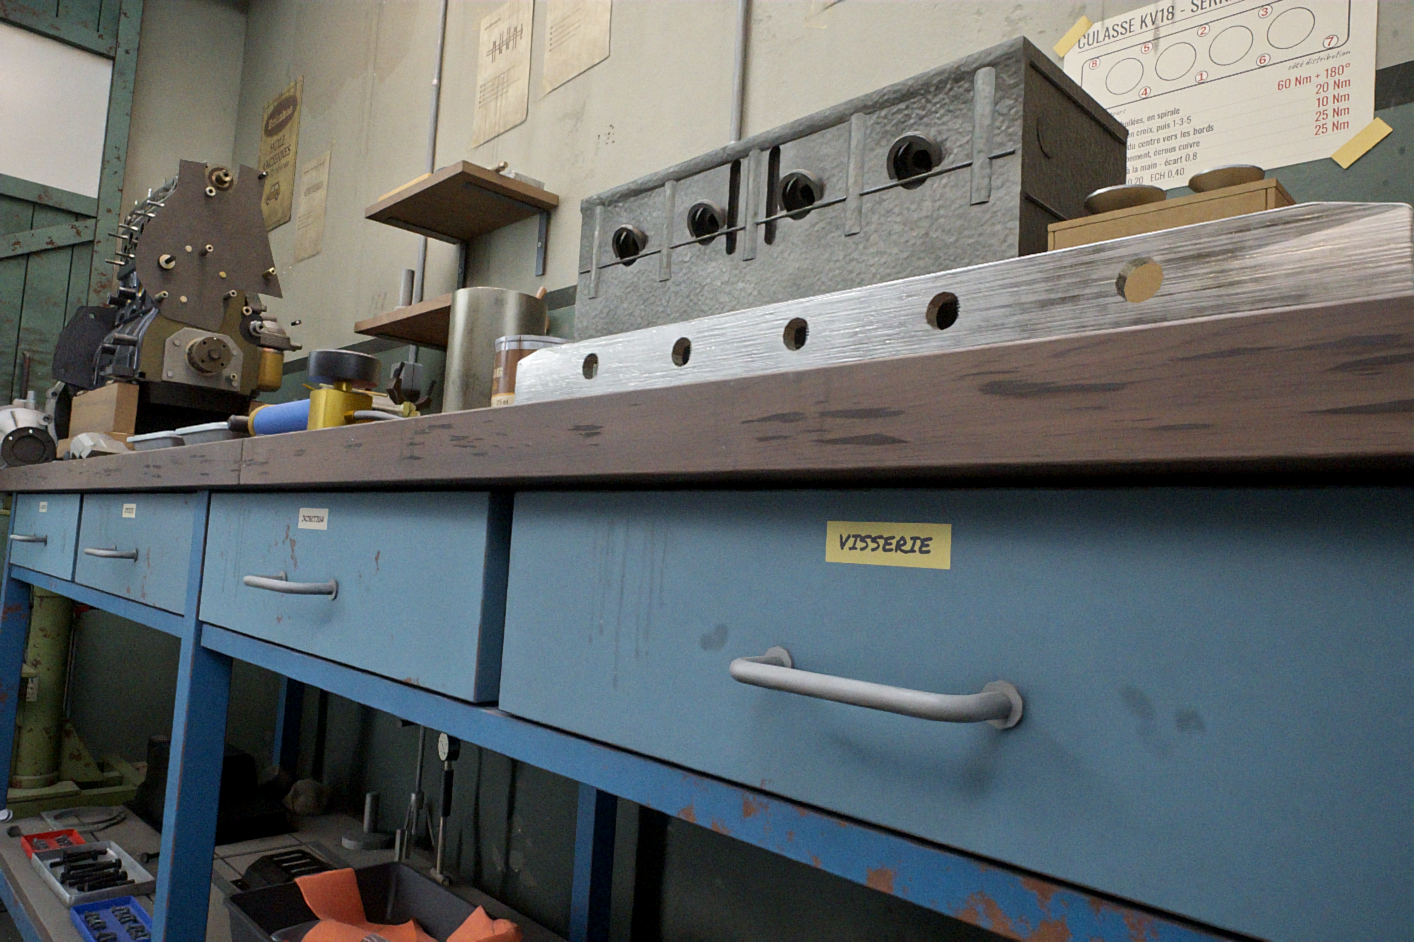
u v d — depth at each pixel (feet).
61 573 5.021
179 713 3.366
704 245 2.254
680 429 1.473
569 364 1.788
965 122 1.761
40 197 9.212
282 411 2.907
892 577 1.279
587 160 5.710
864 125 1.931
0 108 9.085
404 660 2.233
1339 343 0.846
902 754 1.241
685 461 1.457
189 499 3.550
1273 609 0.951
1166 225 1.464
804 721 1.363
